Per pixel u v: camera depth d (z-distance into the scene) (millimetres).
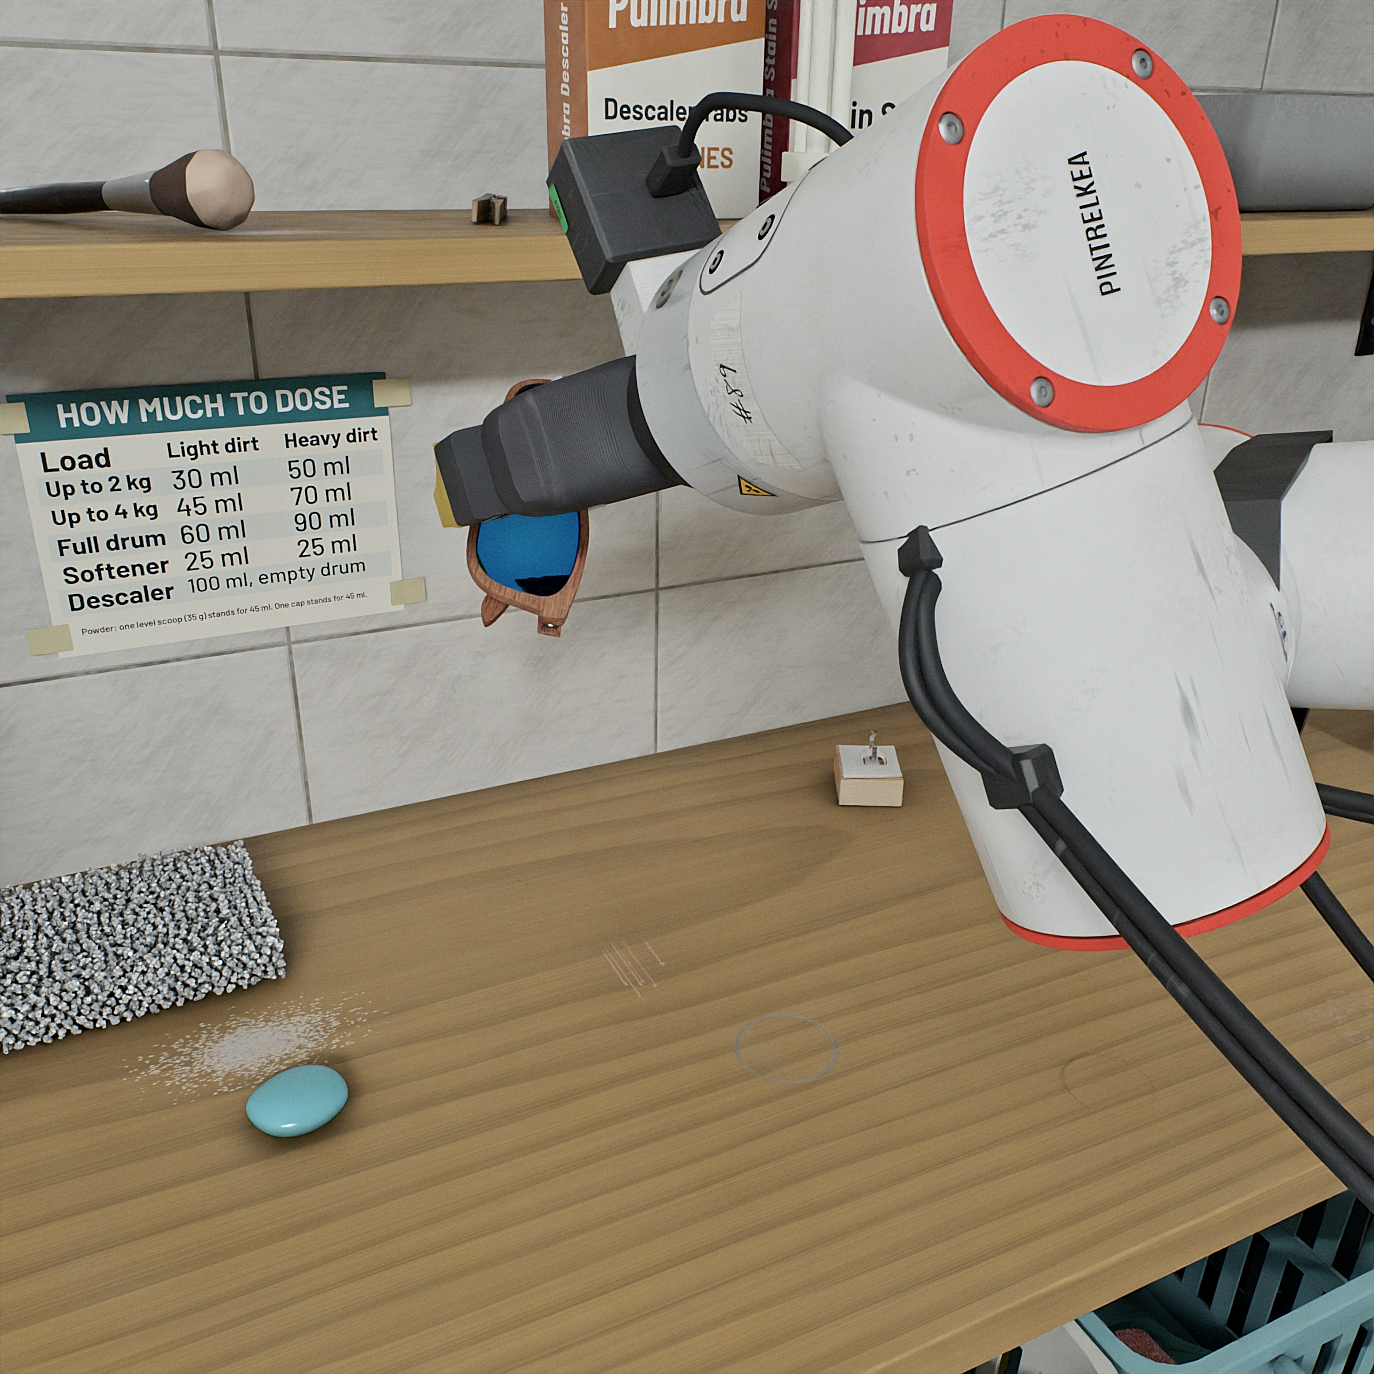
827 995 679
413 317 746
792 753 940
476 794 875
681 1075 620
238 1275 509
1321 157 830
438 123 712
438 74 703
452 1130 583
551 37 647
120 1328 486
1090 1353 693
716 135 669
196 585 745
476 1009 663
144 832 790
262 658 782
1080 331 243
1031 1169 568
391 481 773
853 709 1013
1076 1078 623
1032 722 270
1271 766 272
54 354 671
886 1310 499
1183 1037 653
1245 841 270
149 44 639
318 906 747
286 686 795
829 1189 555
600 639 884
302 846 808
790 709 984
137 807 782
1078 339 242
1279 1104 222
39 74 623
